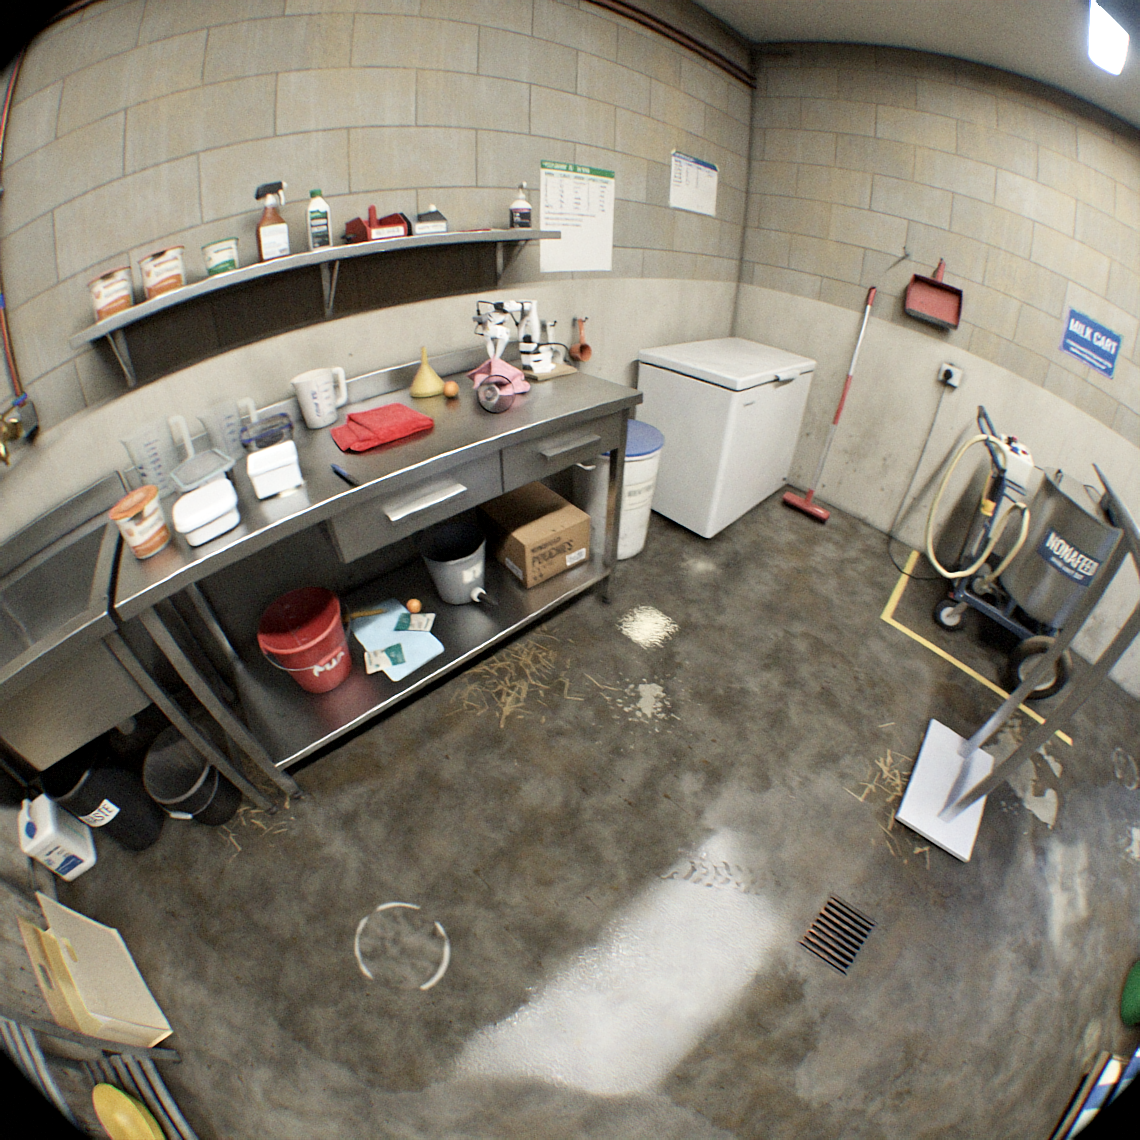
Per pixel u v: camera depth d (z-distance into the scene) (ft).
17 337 1.415
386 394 4.534
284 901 2.951
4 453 1.389
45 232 1.157
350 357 4.137
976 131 3.064
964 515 6.543
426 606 5.288
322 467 3.177
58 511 2.357
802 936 2.911
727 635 5.907
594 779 4.327
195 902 2.631
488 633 4.993
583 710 4.992
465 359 5.056
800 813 3.918
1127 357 2.960
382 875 3.368
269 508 2.719
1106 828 2.594
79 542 2.449
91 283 1.625
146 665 2.309
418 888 3.320
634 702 5.085
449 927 3.063
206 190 2.186
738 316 8.419
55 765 2.268
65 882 1.991
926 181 4.325
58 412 2.081
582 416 4.118
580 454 4.472
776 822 3.869
